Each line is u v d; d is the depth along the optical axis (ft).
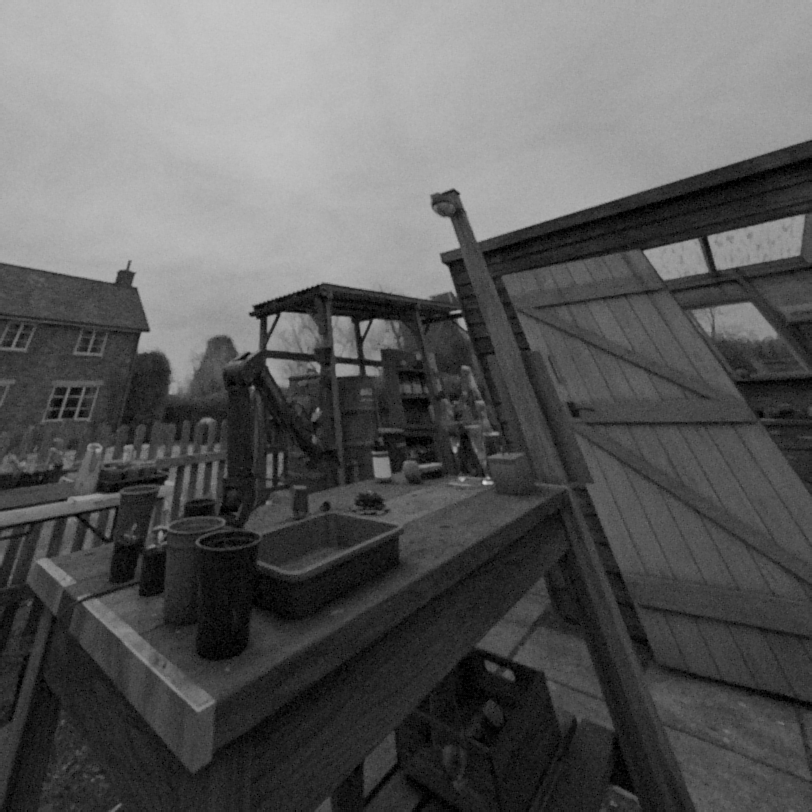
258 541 1.781
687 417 6.319
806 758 4.010
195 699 1.315
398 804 2.795
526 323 8.445
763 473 5.667
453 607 2.407
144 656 1.557
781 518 5.373
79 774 4.122
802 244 9.613
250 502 2.693
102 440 8.748
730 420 6.036
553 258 9.107
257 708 1.381
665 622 5.513
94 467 5.994
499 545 2.881
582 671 5.387
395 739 3.107
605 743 3.228
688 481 6.023
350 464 10.615
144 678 1.490
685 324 6.930
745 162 7.219
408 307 15.694
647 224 8.077
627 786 3.143
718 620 5.271
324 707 1.630
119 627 1.776
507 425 8.379
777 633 4.974
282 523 3.303
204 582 1.661
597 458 6.749
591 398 7.200
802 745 4.154
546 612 6.936
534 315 8.380
